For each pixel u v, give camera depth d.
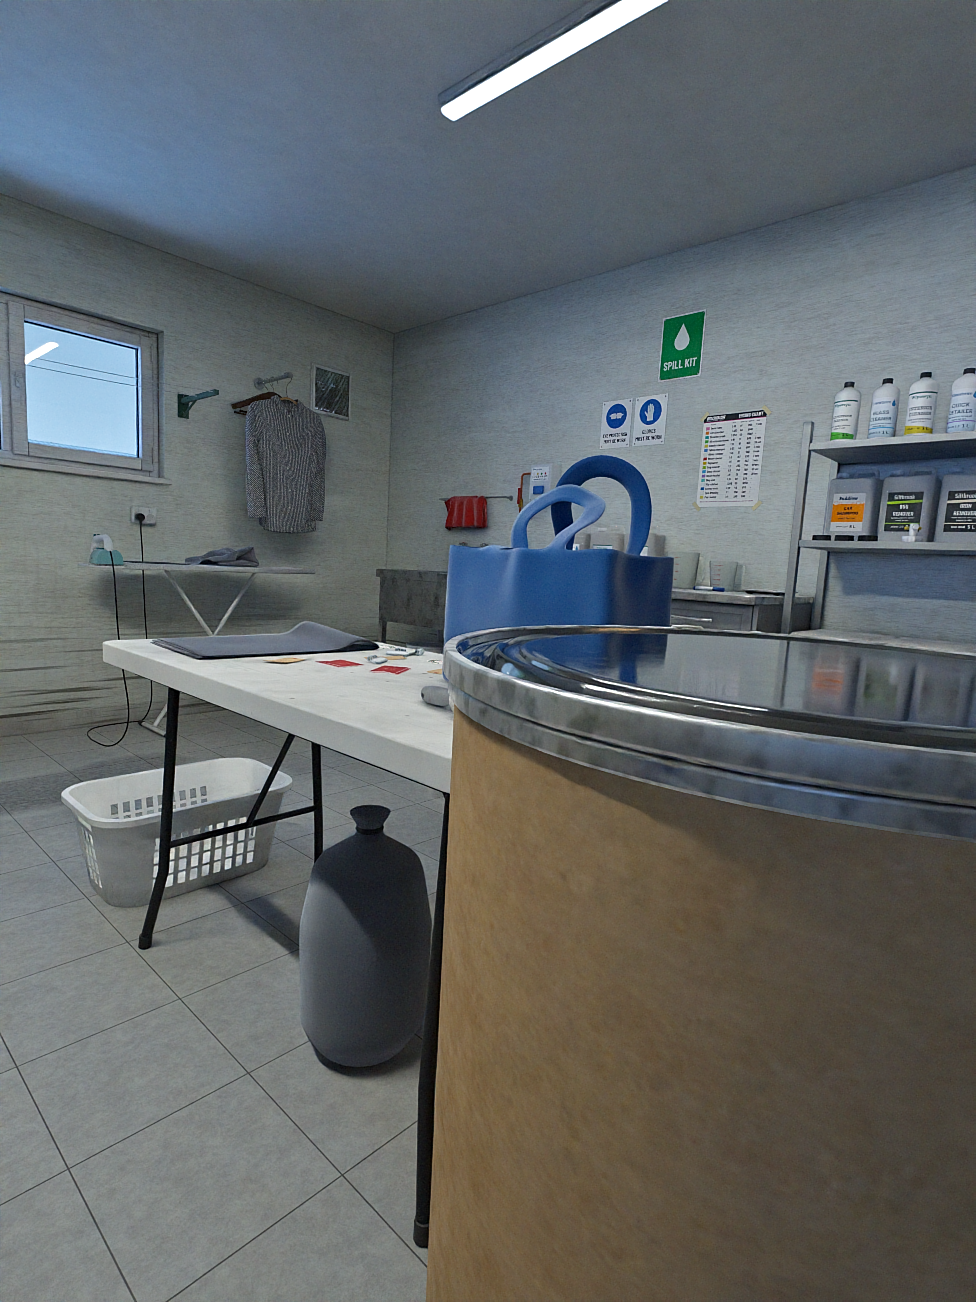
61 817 2.445
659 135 2.453
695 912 0.327
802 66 2.086
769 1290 0.327
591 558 1.074
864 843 0.292
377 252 3.517
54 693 3.533
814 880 0.301
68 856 2.146
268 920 1.837
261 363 4.103
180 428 3.815
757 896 0.312
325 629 1.786
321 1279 0.935
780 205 2.869
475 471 4.314
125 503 3.661
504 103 2.327
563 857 0.375
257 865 2.112
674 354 3.360
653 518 3.492
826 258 2.876
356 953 1.246
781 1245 0.322
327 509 4.558
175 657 1.433
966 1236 0.301
